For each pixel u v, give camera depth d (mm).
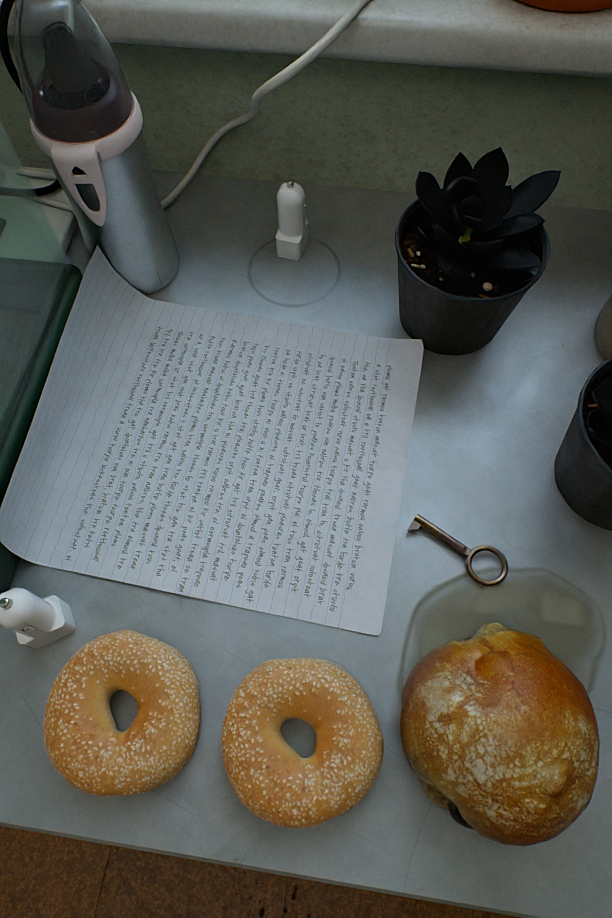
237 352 457
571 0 370
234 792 333
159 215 444
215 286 486
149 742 320
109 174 385
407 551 390
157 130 510
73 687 334
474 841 322
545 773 282
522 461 416
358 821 326
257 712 328
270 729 329
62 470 414
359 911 1006
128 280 464
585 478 360
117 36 415
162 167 542
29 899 1020
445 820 326
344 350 457
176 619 374
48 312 402
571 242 500
